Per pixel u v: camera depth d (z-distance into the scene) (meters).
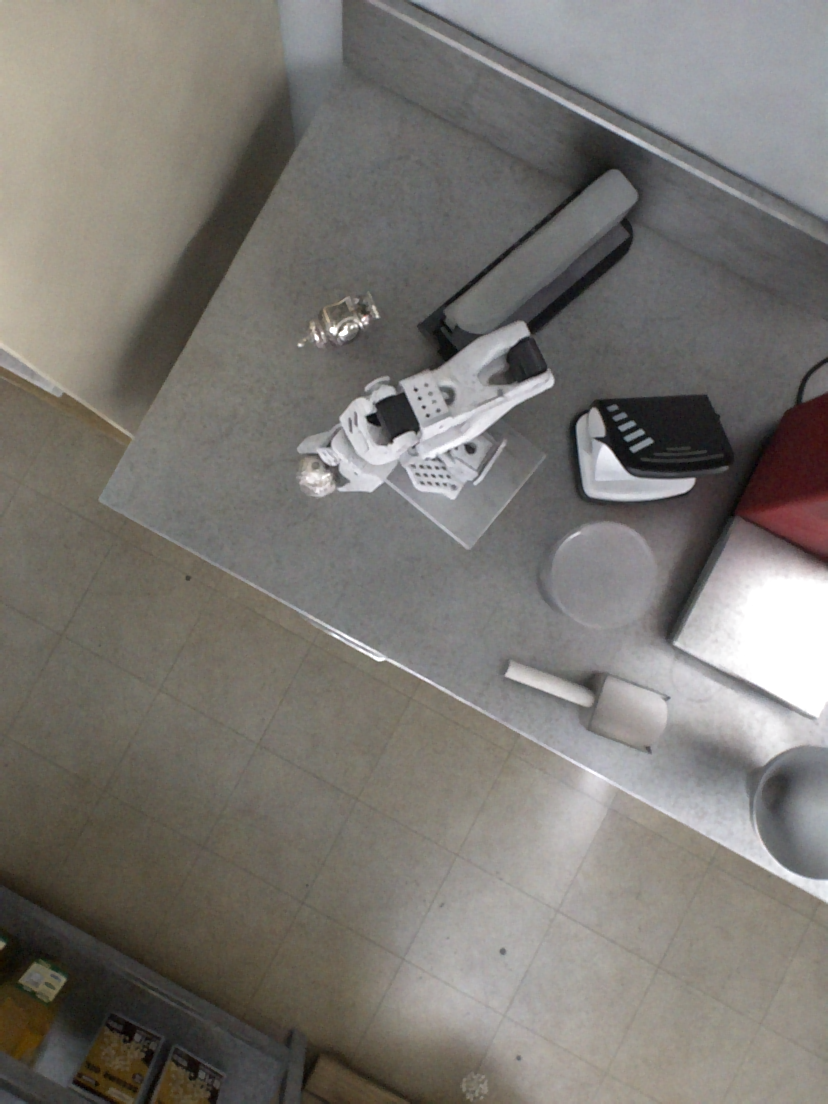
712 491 0.713
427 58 0.665
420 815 1.557
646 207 0.700
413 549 0.707
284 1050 1.445
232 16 0.656
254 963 1.538
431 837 1.555
